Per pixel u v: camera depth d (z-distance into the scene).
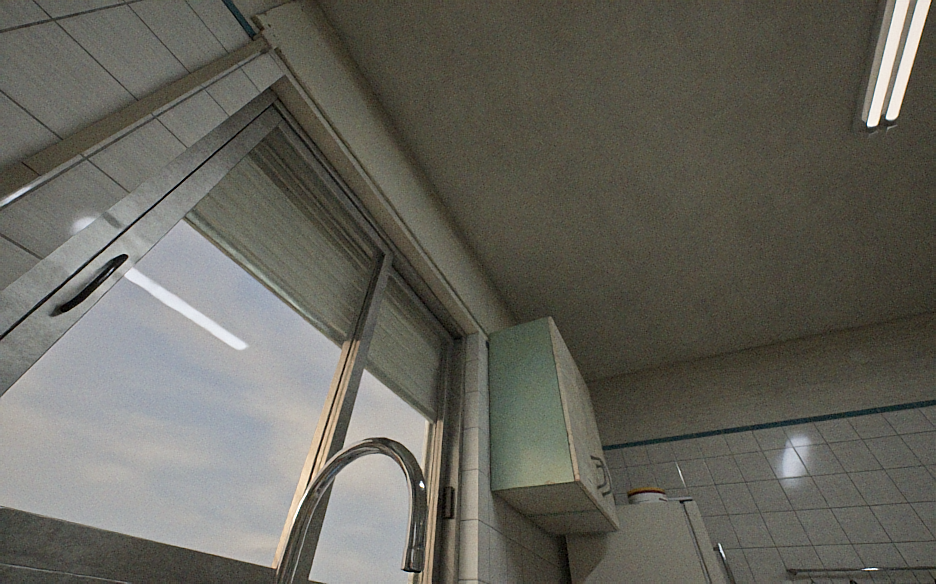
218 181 0.762
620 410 2.619
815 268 1.980
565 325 2.411
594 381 2.850
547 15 1.258
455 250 1.699
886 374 2.075
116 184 0.527
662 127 1.500
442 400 1.432
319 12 1.245
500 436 1.414
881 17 1.197
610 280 2.110
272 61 0.935
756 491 2.009
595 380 2.852
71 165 0.485
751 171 1.614
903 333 2.159
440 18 1.277
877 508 1.770
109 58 0.572
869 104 1.373
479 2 1.241
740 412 2.279
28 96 0.467
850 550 1.725
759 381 2.339
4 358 0.427
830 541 1.771
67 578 0.414
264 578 0.608
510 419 1.441
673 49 1.310
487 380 1.605
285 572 0.450
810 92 1.386
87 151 0.507
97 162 0.514
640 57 1.332
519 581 1.290
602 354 2.618
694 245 1.909
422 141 1.588
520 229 1.889
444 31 1.303
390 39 1.328
